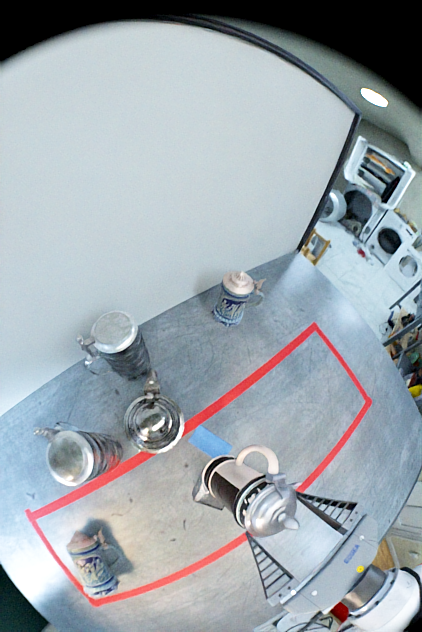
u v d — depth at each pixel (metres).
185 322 0.664
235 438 0.531
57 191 0.200
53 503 0.445
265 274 0.758
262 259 0.746
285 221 0.583
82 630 0.227
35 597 0.270
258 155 0.292
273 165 0.331
